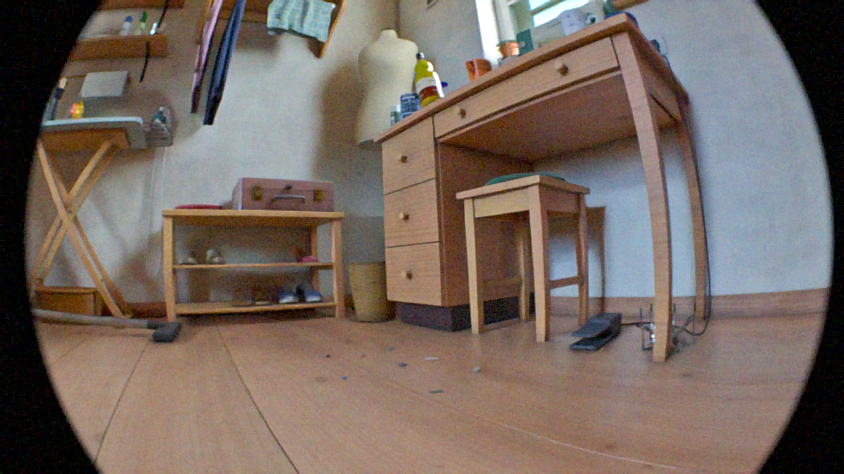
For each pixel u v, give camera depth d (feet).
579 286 3.718
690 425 1.088
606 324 2.901
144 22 4.052
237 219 4.766
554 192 3.417
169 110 4.825
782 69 1.932
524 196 3.341
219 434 1.304
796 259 2.069
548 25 3.397
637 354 2.302
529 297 4.769
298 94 6.376
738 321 2.460
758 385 1.152
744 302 2.563
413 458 1.264
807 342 1.311
